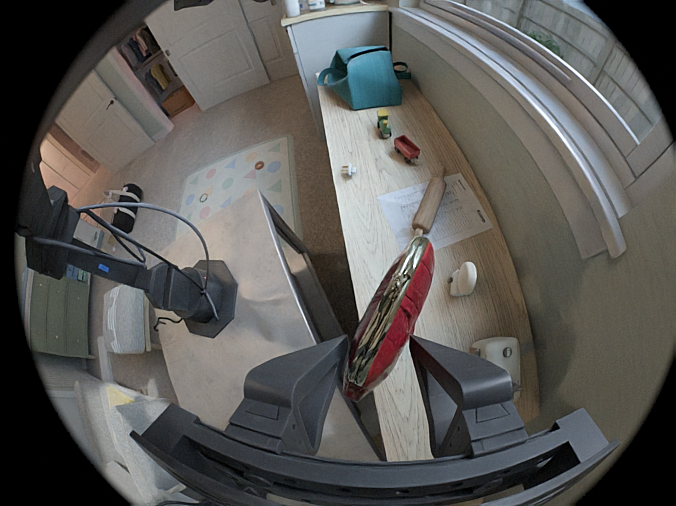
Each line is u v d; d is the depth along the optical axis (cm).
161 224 136.0
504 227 45.3
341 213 49.9
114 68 75.2
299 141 144.7
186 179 147.8
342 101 65.5
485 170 47.4
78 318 90.6
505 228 44.9
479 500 38.8
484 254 43.4
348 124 60.5
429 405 8.3
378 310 10.4
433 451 6.7
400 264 11.8
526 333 36.3
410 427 33.0
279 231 76.0
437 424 7.3
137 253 130.3
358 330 11.8
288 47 153.9
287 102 167.2
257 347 43.5
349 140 57.9
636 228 11.5
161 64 139.9
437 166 52.2
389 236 46.9
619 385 11.1
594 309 20.1
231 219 55.7
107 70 70.2
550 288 31.6
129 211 133.2
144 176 166.5
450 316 39.9
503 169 40.2
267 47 147.5
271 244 51.7
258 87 189.0
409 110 61.1
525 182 34.2
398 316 11.0
